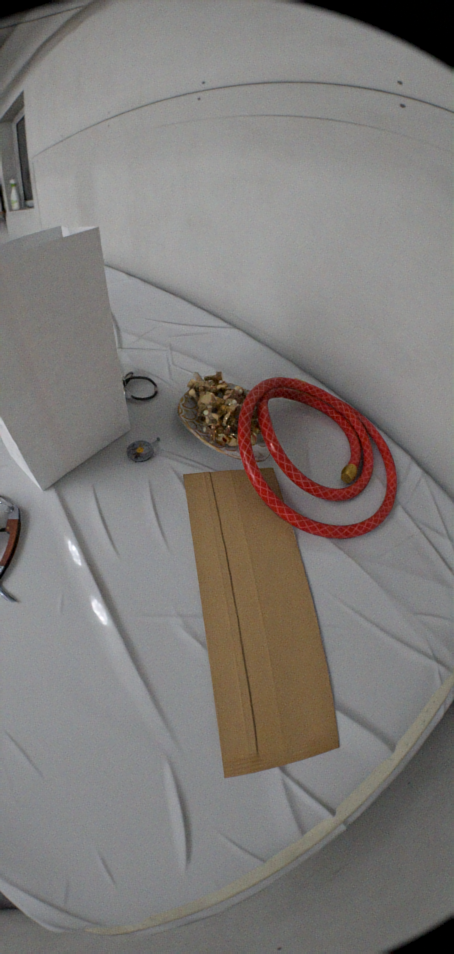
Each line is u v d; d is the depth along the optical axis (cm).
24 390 27.7
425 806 24.9
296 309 48.4
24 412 29.4
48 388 29.8
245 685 26.5
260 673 27.1
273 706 25.1
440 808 21.1
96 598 31.5
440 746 38.5
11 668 26.8
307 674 26.8
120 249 79.9
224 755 22.7
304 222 35.6
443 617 28.8
